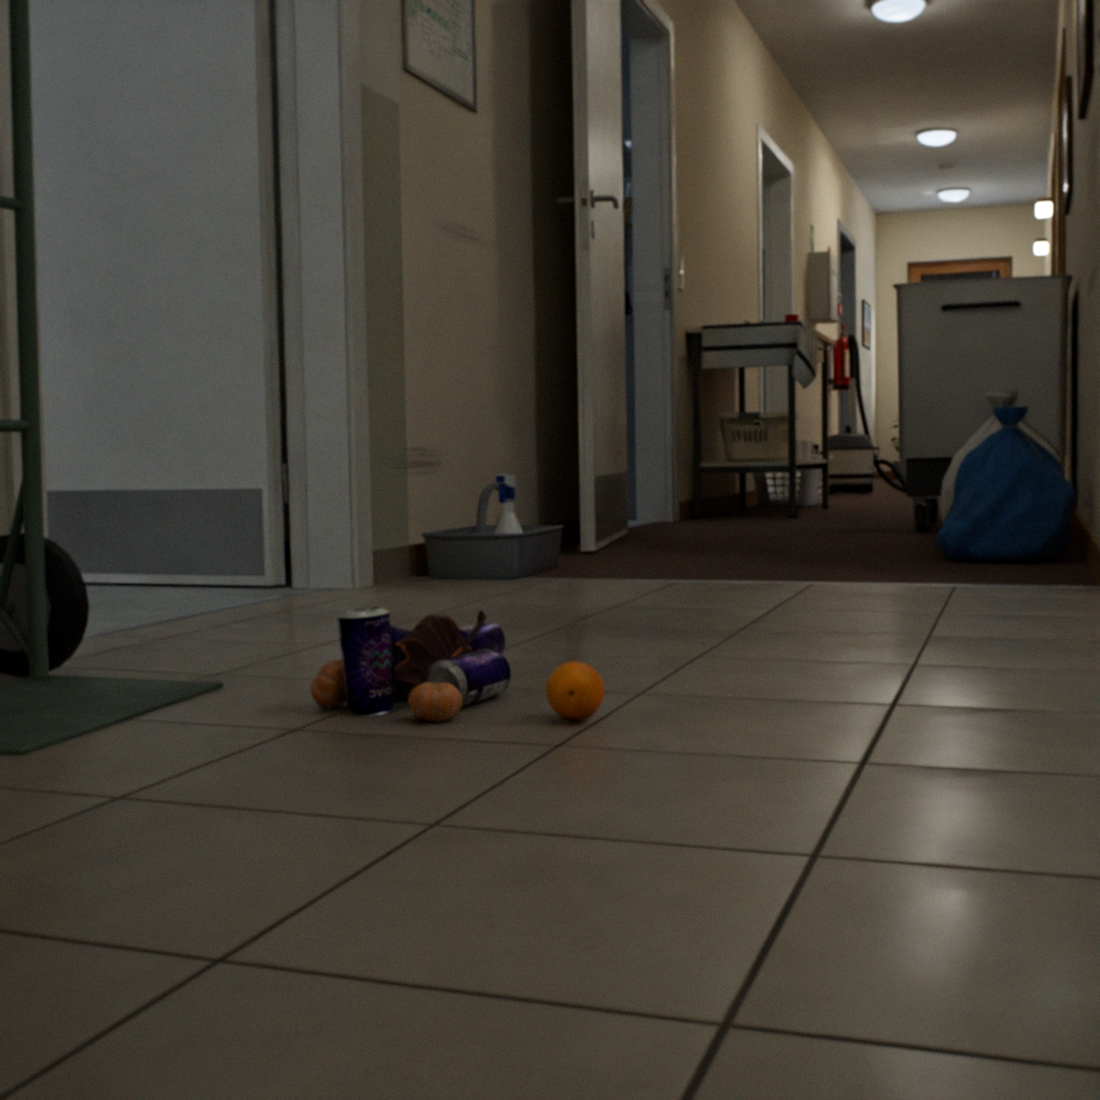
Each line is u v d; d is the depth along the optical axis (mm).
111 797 1186
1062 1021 685
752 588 2896
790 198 8508
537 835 1043
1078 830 1027
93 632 2323
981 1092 611
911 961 771
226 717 1543
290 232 3022
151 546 3166
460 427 3603
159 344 3122
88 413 3202
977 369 4521
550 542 3430
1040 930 816
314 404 3031
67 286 3198
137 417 3156
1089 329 3602
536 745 1368
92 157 3150
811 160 9379
